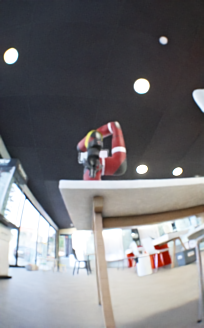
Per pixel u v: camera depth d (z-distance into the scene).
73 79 1.675
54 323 0.267
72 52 1.354
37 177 3.326
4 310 0.204
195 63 1.474
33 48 1.165
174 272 1.427
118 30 1.158
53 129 2.302
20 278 1.156
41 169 3.098
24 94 1.683
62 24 0.986
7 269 1.013
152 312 0.396
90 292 1.024
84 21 1.006
